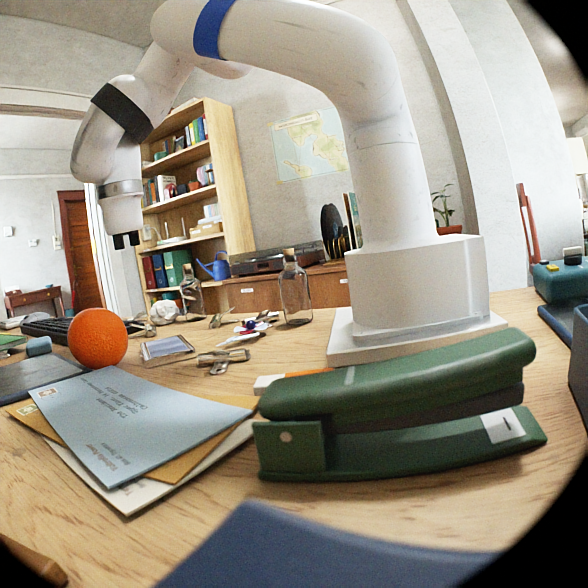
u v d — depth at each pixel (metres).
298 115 2.068
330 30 0.215
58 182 4.575
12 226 3.867
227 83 2.287
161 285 2.454
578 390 0.113
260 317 0.508
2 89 1.509
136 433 0.201
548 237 1.396
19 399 0.279
